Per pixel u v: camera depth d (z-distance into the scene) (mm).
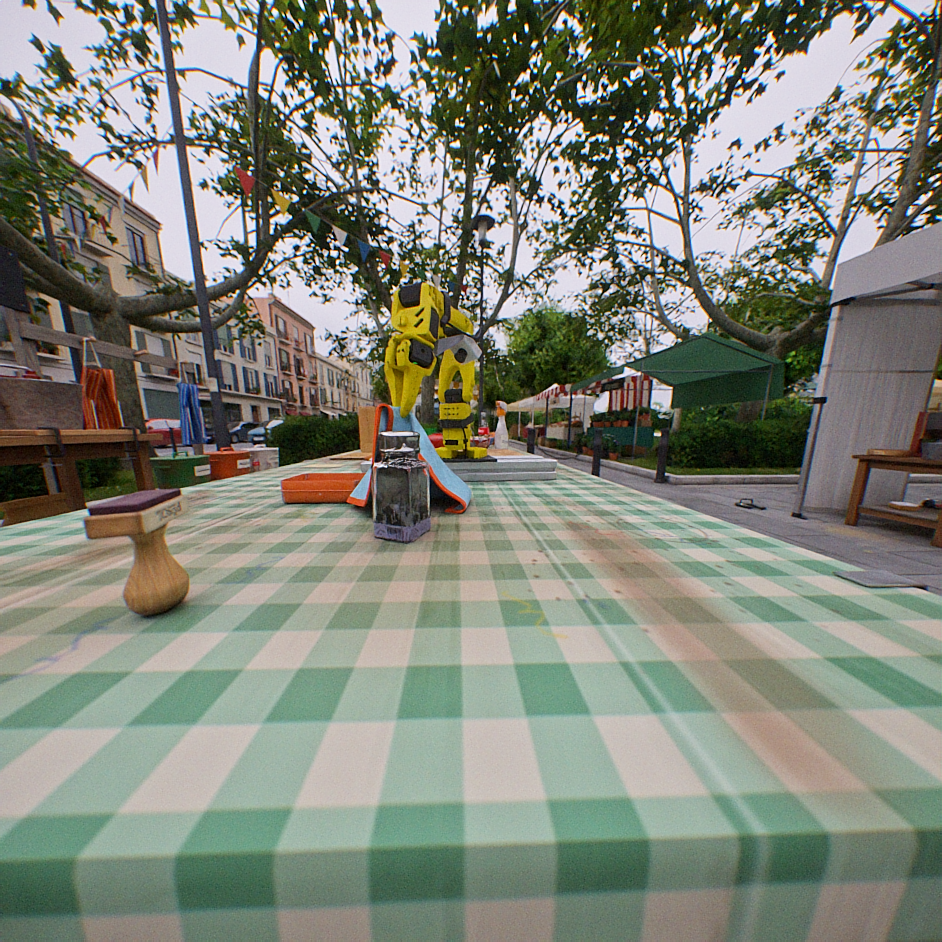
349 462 901
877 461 2303
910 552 1923
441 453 565
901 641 143
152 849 73
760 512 2839
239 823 77
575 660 131
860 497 2403
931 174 4926
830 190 9045
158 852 72
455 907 74
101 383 1558
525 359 26278
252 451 2414
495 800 82
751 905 78
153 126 6780
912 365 2521
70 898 71
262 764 91
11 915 72
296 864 72
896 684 119
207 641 143
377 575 208
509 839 74
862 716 106
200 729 101
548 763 91
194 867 71
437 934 75
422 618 161
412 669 127
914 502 3208
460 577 205
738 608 169
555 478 591
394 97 3673
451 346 385
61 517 345
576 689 117
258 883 72
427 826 77
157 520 153
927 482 4293
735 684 119
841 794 83
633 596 181
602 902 76
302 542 268
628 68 3822
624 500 422
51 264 3802
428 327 356
